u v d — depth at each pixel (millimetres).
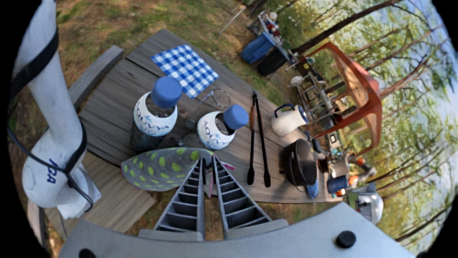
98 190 241
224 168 116
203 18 2488
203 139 215
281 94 3359
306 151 644
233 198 84
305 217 1925
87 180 200
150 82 340
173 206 68
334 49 3380
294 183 473
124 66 293
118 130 239
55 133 64
